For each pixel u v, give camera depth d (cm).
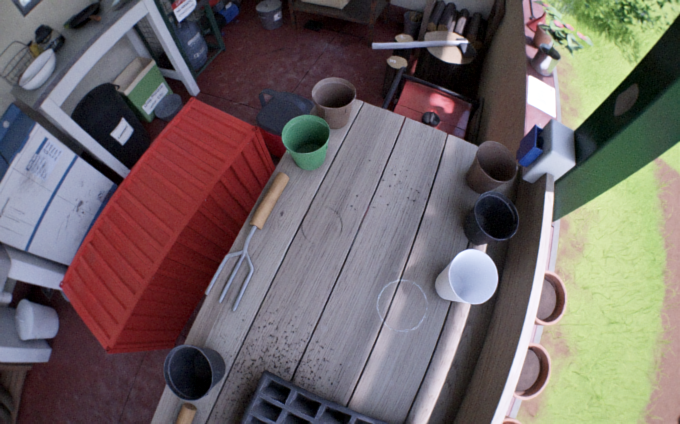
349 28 210.6
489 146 53.3
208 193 101.8
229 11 206.1
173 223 98.9
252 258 52.4
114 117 129.1
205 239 115.7
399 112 119.6
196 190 104.0
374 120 64.2
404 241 53.6
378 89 182.8
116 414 104.8
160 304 100.3
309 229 54.6
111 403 107.0
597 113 36.1
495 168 56.6
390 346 46.4
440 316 48.2
